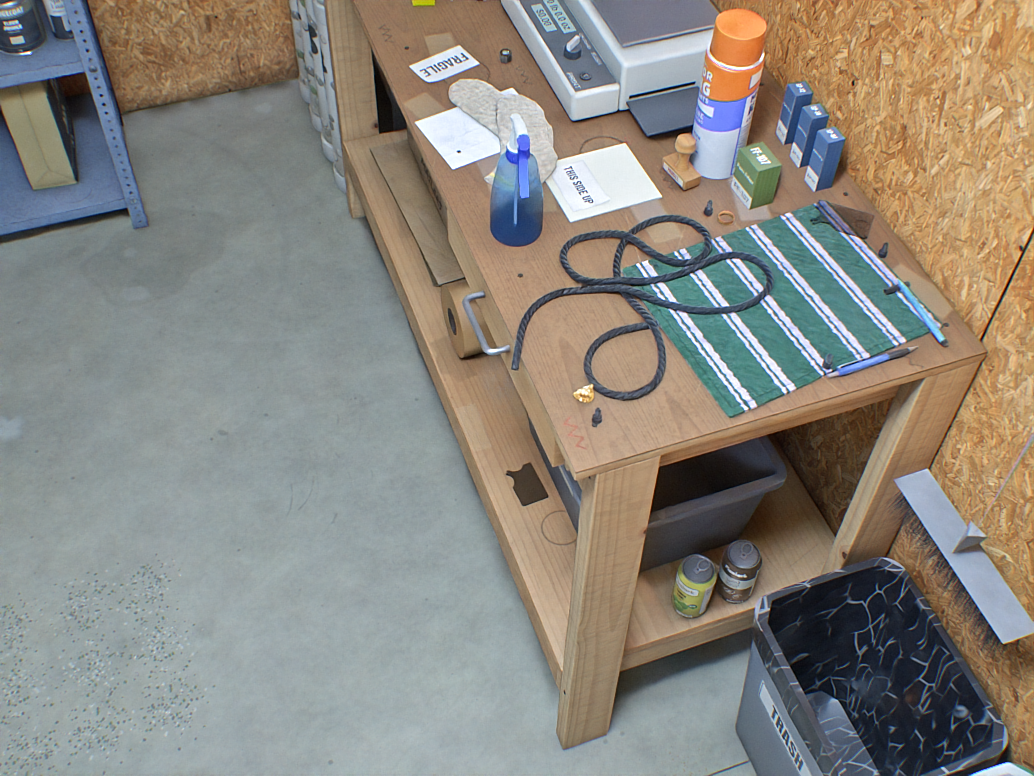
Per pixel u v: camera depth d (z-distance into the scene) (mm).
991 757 1778
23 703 2240
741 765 2195
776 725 1987
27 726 2212
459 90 1947
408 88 1960
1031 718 1765
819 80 1869
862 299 1683
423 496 2543
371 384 2727
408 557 2450
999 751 1784
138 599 2378
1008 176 1507
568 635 1912
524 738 2218
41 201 2931
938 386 1660
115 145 3064
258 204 3085
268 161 3188
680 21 1904
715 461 2225
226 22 3188
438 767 2181
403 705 2253
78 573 2411
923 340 1644
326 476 2569
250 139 3241
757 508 2244
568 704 2052
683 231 1767
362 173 2795
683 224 1776
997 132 1505
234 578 2412
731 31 1660
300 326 2831
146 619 2352
